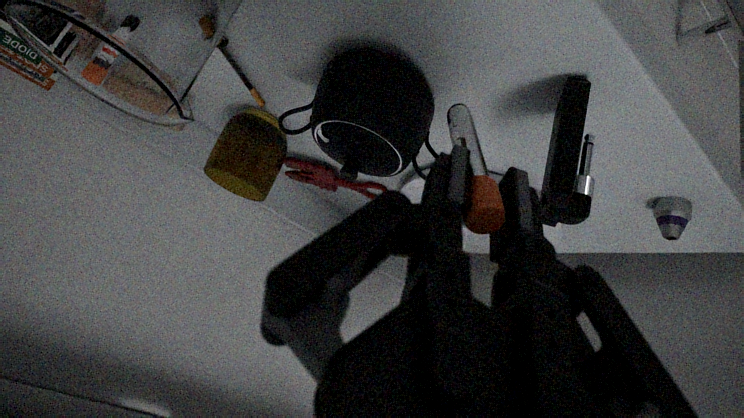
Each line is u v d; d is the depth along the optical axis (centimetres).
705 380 37.6
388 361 9.6
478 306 11.5
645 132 27.2
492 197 15.2
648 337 42.8
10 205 44.2
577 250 47.7
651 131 26.9
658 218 32.6
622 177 32.4
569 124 23.3
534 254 13.3
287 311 10.1
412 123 28.0
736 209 30.8
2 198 43.9
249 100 44.2
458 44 26.4
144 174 52.0
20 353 43.2
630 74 23.6
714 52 38.5
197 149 54.7
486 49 25.9
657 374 11.3
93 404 45.5
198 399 52.2
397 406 9.0
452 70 28.7
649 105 25.1
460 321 10.2
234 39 35.1
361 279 13.5
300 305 10.2
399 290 72.8
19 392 42.2
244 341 56.4
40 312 44.5
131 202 50.8
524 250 13.3
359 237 11.9
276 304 9.9
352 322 66.5
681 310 41.6
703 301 40.4
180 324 52.2
